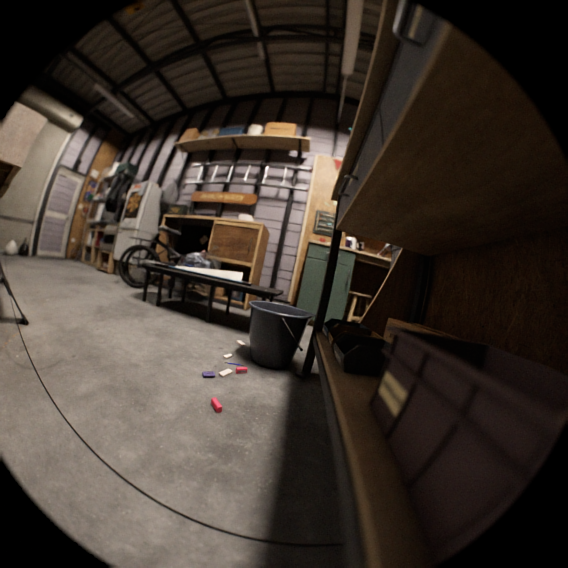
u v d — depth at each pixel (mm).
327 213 2267
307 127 2299
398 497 78
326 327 700
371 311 836
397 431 154
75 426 173
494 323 307
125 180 2238
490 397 56
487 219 239
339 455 177
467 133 100
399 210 424
